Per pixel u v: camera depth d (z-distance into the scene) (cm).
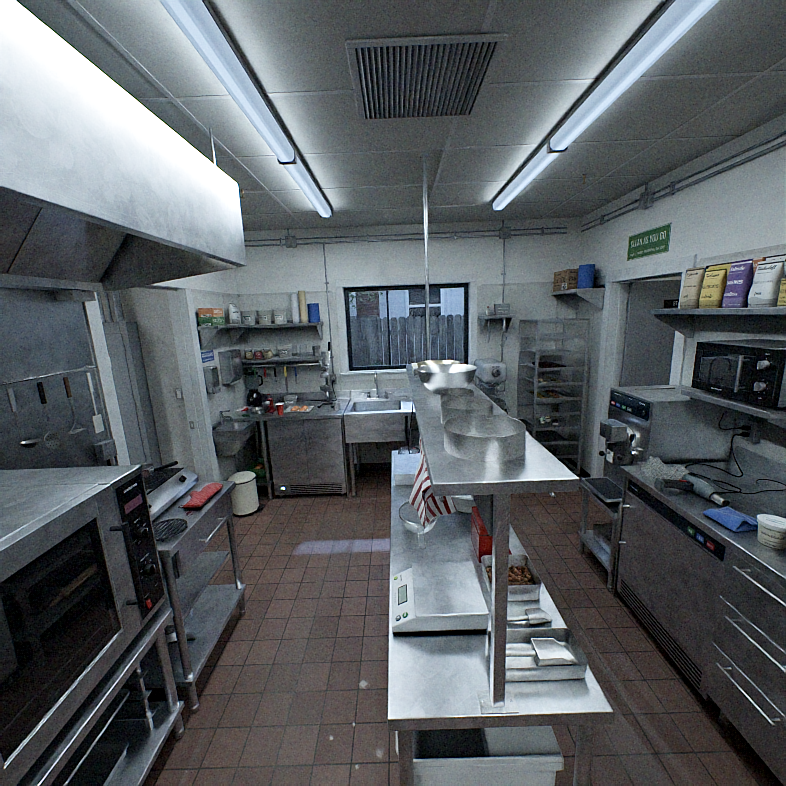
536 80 154.7
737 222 218.9
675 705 177.0
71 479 137.5
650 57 131.1
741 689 145.8
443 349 694.6
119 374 314.8
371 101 163.0
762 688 141.3
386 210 340.8
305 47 130.4
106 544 130.1
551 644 105.2
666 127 200.9
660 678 190.0
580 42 133.4
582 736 95.1
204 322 320.8
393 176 256.8
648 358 354.9
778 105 182.7
